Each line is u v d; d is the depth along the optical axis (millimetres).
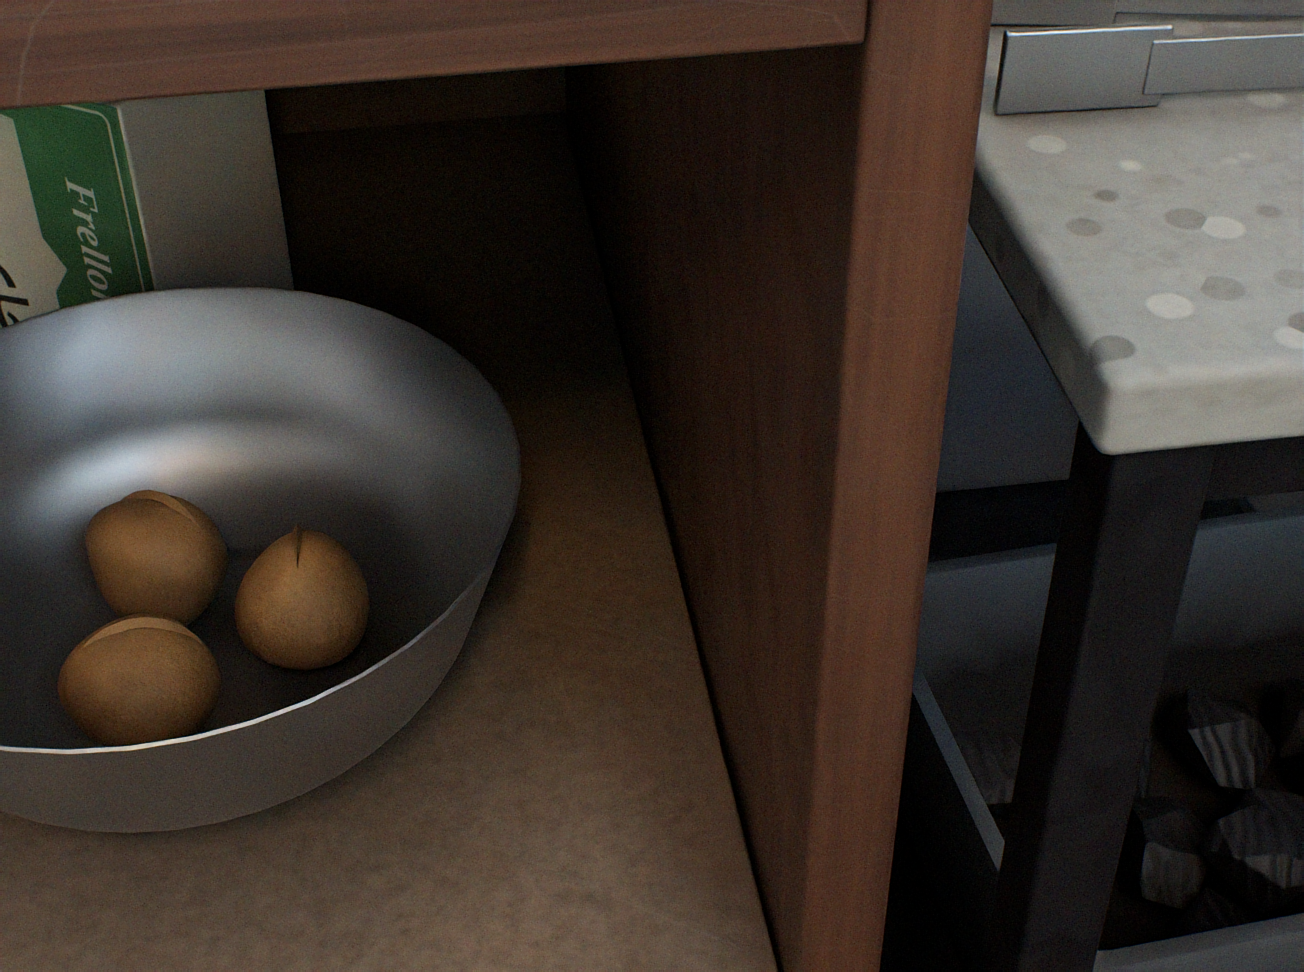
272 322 433
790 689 315
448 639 355
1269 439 303
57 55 207
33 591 421
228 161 461
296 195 586
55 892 369
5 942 359
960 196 236
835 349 254
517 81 620
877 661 287
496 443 394
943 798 542
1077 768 341
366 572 426
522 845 376
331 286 543
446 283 544
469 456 407
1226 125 339
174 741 318
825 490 270
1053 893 364
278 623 389
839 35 219
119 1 204
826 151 248
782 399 296
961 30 221
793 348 283
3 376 421
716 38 217
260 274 487
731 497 358
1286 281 297
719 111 328
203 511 440
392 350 423
